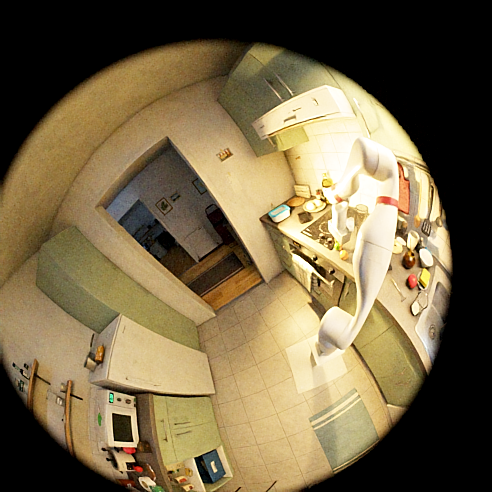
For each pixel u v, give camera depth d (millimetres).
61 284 652
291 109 242
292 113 260
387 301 279
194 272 3219
